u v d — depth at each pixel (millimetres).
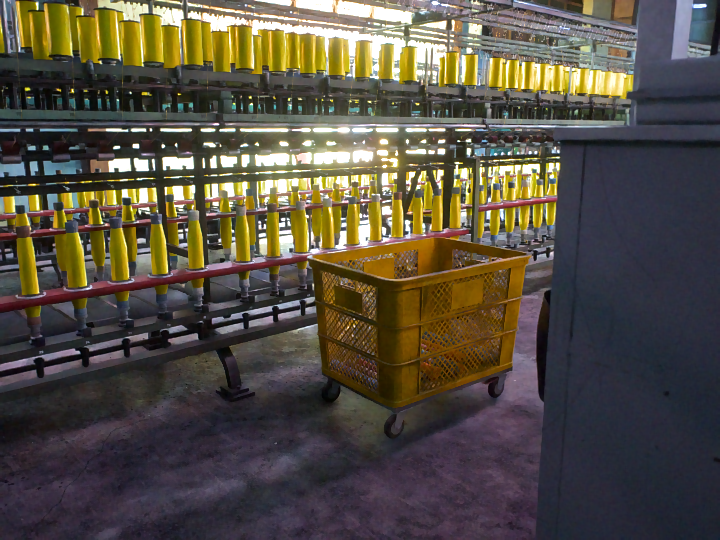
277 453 2406
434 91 3467
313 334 3814
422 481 2212
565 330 1178
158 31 2394
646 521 1110
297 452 2413
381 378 2467
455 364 2681
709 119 1013
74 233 2398
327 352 2748
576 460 1201
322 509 2049
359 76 3104
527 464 2324
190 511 2040
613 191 1068
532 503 2080
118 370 2568
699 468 1026
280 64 2772
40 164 4847
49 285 5040
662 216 1012
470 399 2887
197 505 2072
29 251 2305
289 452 2413
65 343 2421
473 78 3643
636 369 1083
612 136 1045
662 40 1483
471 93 3675
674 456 1055
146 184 2678
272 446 2460
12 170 7364
